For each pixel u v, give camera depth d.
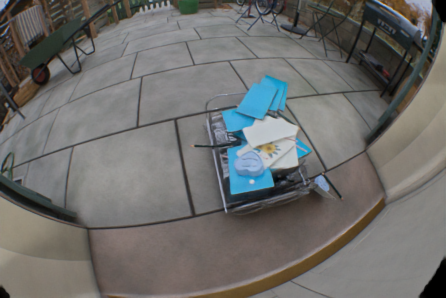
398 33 0.462
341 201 0.525
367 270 0.166
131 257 0.429
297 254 0.431
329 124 0.764
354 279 0.172
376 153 0.578
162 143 0.704
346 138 0.710
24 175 0.553
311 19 1.874
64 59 1.646
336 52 1.441
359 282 0.144
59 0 1.268
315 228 0.479
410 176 0.339
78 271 0.287
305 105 0.842
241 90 0.903
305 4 1.803
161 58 1.161
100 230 0.473
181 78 0.979
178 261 0.436
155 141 0.710
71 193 0.546
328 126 0.756
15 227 0.125
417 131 0.293
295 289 0.288
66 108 0.891
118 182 0.596
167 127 0.754
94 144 0.703
